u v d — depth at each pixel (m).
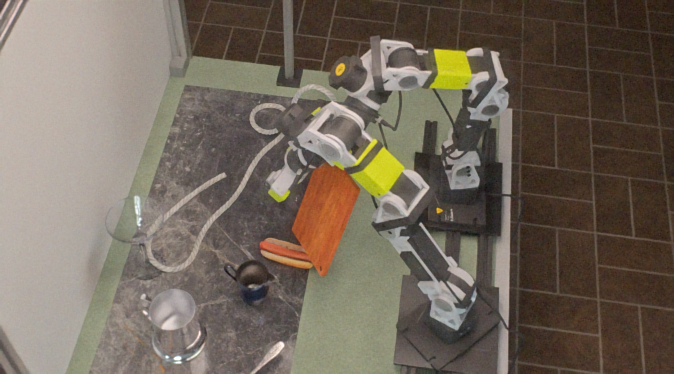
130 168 1.984
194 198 1.990
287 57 2.153
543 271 2.946
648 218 3.093
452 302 1.640
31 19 1.368
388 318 1.820
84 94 1.638
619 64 3.557
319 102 1.549
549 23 3.694
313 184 1.717
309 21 3.657
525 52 3.583
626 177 3.202
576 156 3.256
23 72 1.363
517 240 3.020
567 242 3.021
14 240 1.407
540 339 2.792
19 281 1.447
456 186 1.893
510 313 2.845
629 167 3.231
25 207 1.434
